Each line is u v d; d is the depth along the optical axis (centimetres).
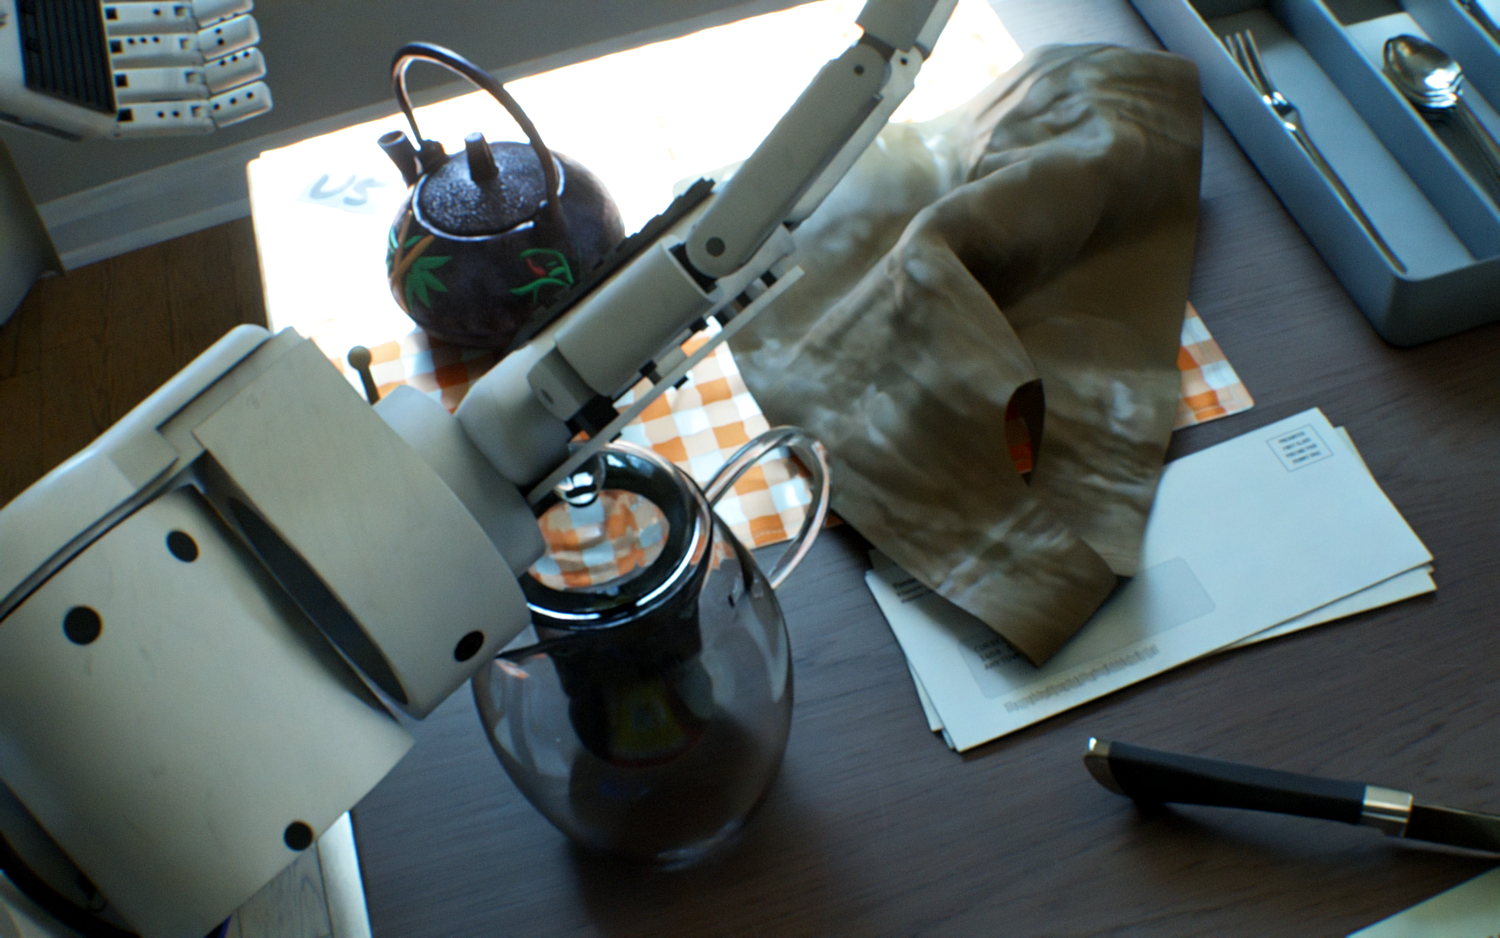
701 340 99.7
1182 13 107.3
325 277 106.4
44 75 84.0
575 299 42.0
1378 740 79.6
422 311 97.8
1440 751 78.8
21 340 219.8
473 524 40.4
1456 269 90.5
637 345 38.1
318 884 166.9
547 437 40.7
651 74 115.2
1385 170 102.3
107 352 216.4
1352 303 96.6
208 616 38.6
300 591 45.4
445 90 227.2
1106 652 83.8
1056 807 79.4
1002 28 114.6
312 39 217.1
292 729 38.6
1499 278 91.8
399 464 40.1
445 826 82.0
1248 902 75.4
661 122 112.0
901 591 87.2
